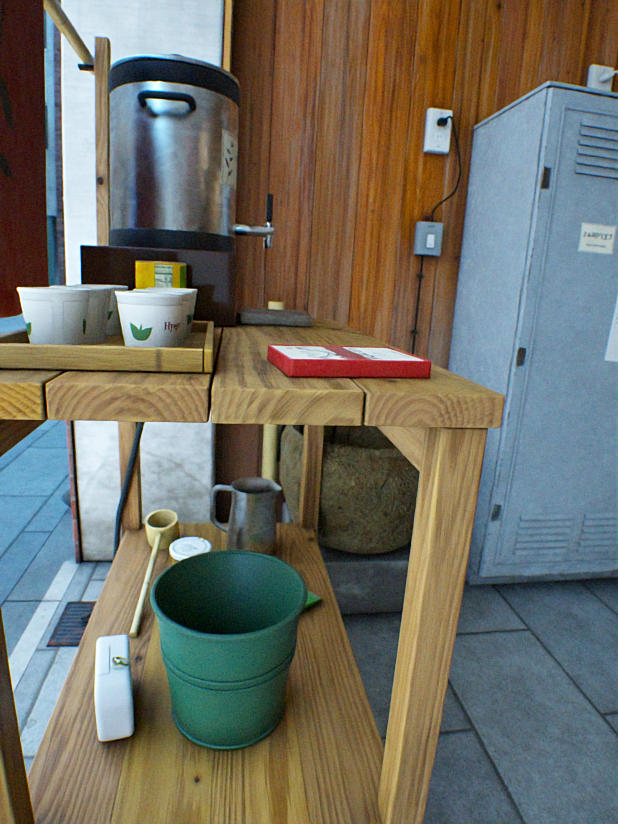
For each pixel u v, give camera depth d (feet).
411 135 5.122
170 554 3.423
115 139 2.853
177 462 5.017
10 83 2.093
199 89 2.742
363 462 4.141
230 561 2.600
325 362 1.536
